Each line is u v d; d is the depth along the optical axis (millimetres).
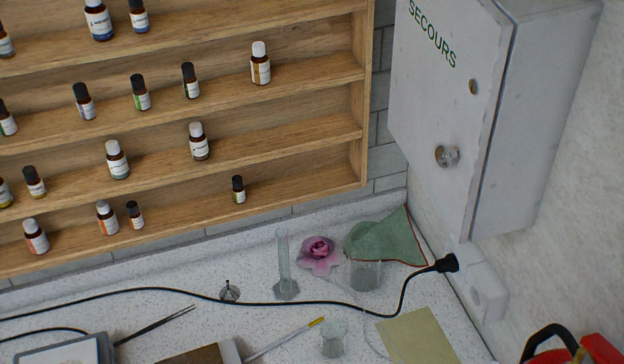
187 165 1328
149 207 1449
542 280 1153
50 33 1125
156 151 1354
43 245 1356
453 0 928
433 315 1488
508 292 1281
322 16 1168
